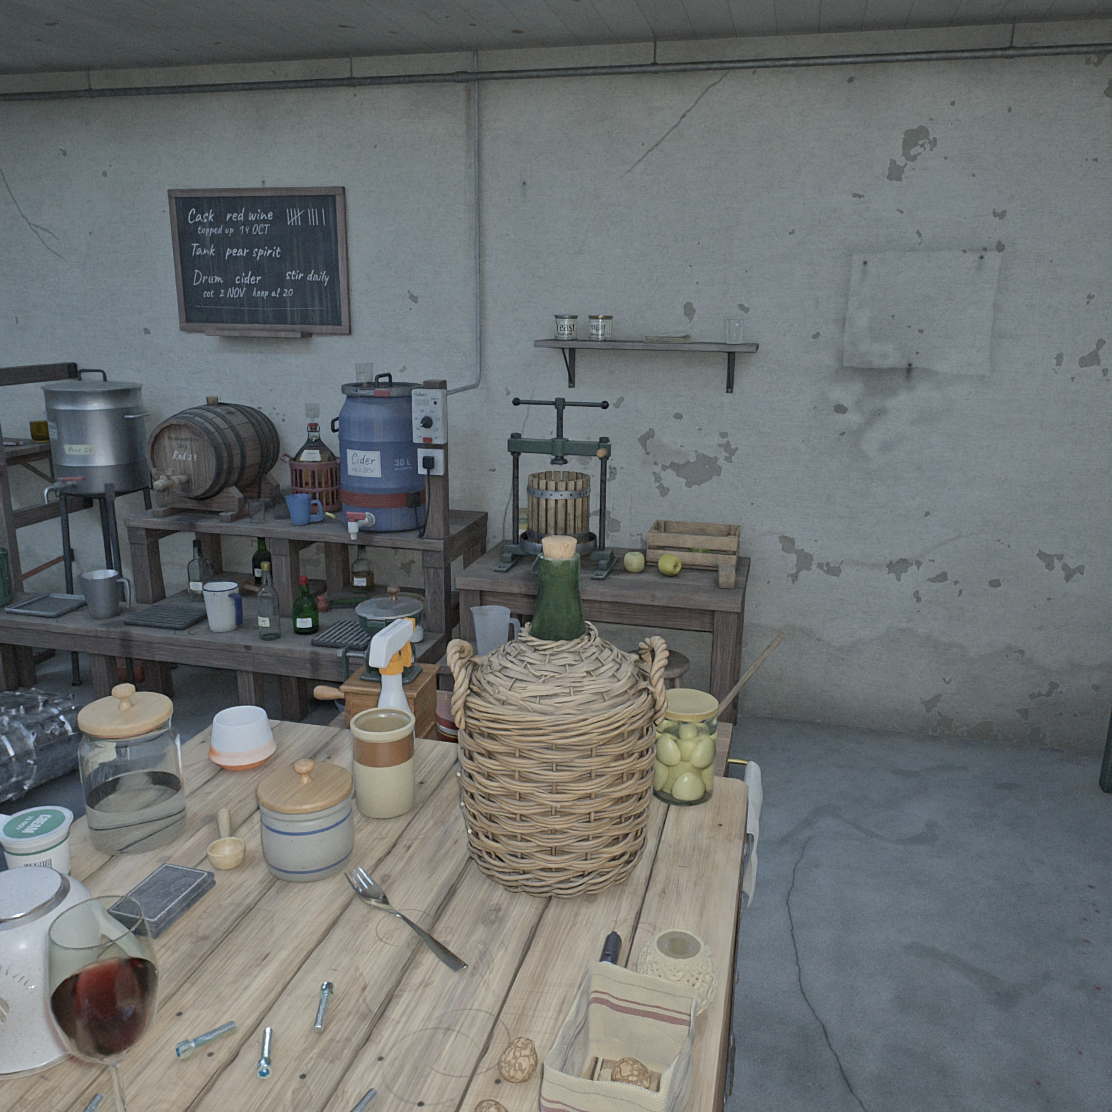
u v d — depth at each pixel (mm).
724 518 3397
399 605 1562
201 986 897
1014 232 2954
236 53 3271
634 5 2687
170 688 3632
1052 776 3123
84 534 4085
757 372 3245
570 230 3277
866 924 2366
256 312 3618
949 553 3243
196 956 938
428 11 2767
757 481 3336
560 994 892
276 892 1040
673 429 3362
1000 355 3052
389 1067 805
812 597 3391
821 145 3026
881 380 3156
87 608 3423
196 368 3757
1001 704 3325
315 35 3035
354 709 1566
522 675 996
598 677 1000
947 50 2818
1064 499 3112
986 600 3252
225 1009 868
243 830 1160
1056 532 3143
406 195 3385
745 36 2986
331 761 1335
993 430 3111
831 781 3072
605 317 3187
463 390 3299
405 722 1214
